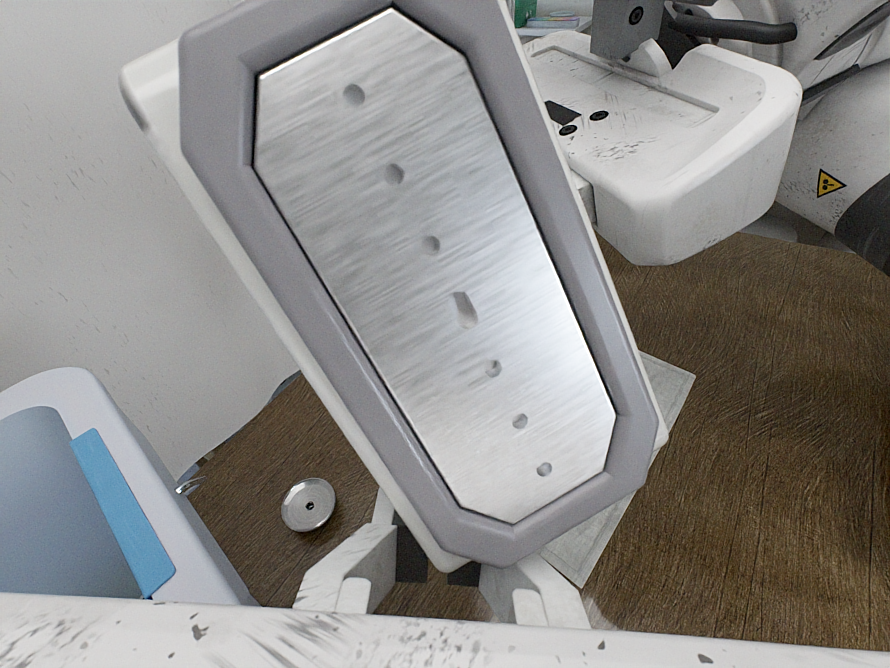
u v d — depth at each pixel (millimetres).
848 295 740
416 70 61
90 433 248
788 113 146
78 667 60
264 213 61
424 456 76
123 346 476
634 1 184
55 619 67
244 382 627
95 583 347
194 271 510
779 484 520
